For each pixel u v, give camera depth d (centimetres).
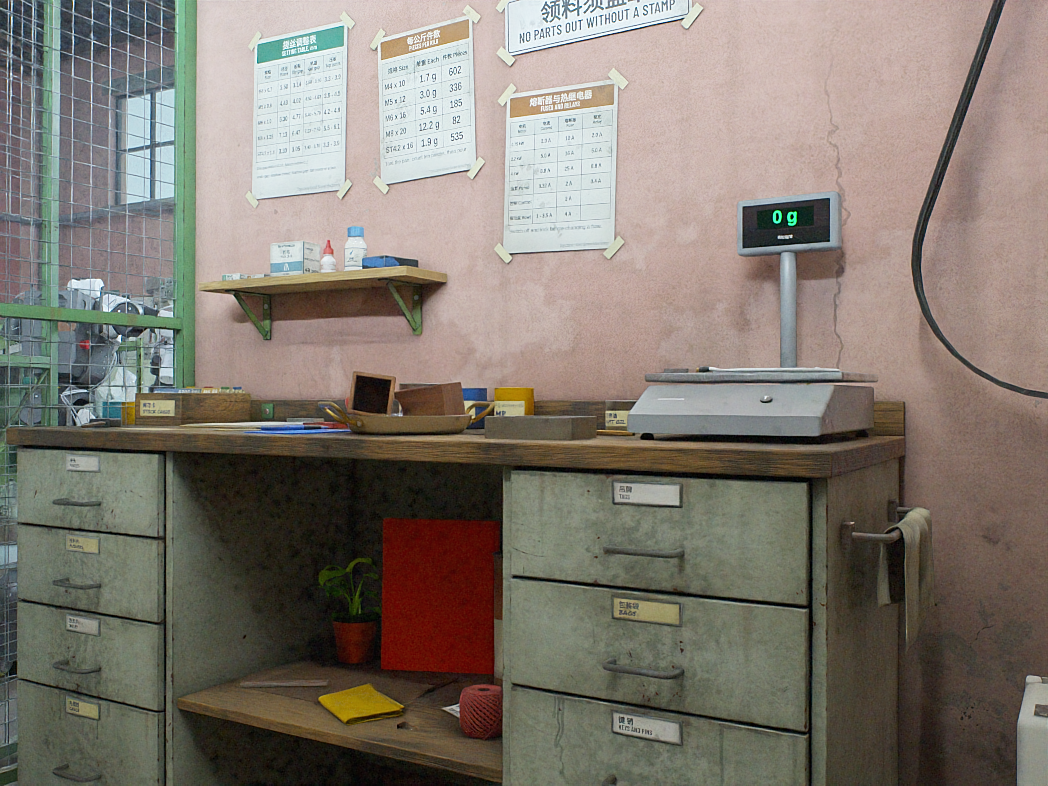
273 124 244.9
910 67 171.2
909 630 135.4
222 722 194.8
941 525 168.4
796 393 144.2
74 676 196.3
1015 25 163.0
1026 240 162.1
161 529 184.8
